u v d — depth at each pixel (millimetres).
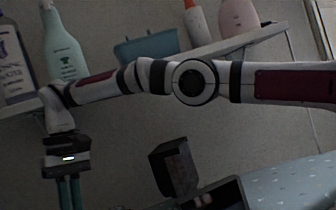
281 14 928
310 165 723
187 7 734
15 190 784
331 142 948
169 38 693
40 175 795
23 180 788
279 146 917
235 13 737
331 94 371
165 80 459
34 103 618
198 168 871
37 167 795
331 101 373
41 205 794
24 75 693
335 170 650
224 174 884
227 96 426
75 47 709
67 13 817
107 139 828
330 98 372
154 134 851
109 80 494
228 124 890
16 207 784
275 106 917
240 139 895
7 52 681
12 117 640
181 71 434
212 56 782
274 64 404
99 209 820
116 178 830
